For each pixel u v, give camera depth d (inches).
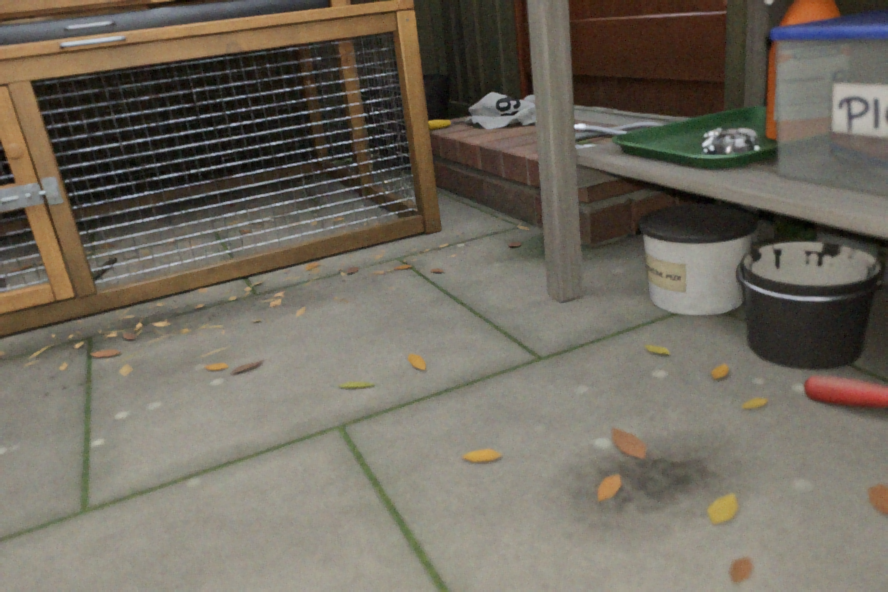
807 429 31.03
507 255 56.62
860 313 34.31
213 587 26.32
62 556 28.94
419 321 46.61
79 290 53.66
